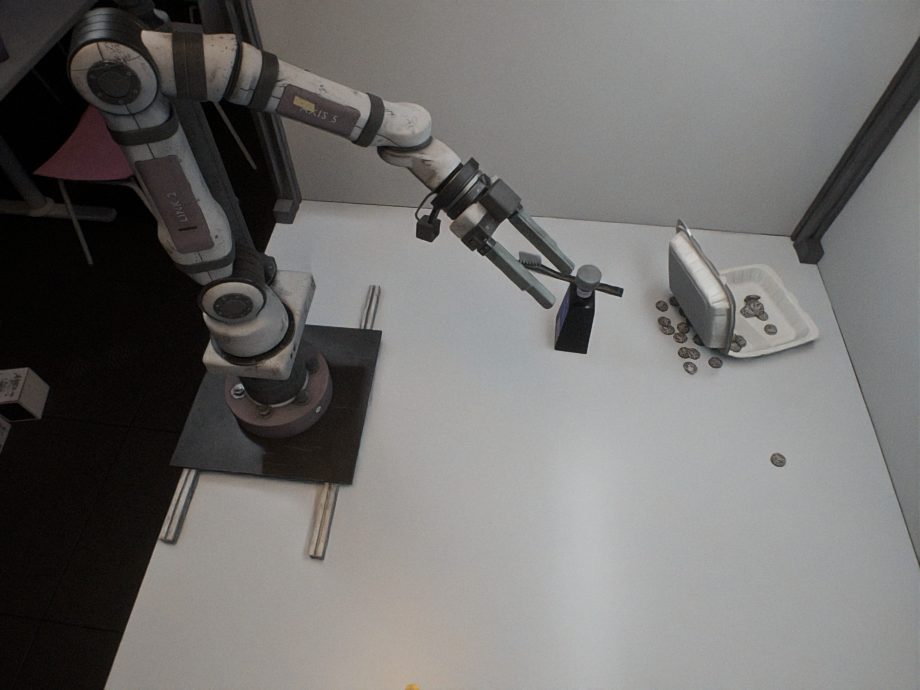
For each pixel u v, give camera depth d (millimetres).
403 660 782
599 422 993
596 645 795
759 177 1140
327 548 866
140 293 2235
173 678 764
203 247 651
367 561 856
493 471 940
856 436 982
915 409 898
